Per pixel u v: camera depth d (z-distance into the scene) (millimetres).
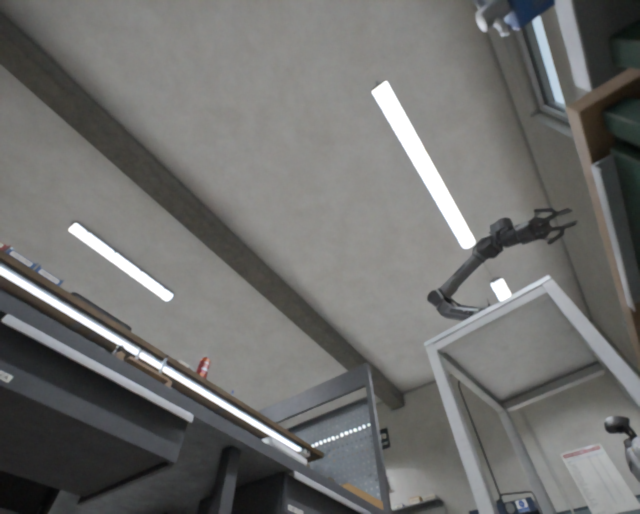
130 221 3586
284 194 3425
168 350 4830
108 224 3604
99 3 2501
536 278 4124
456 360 1017
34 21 2560
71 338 911
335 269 4002
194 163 3224
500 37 2480
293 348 4839
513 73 2612
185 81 2812
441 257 3918
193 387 1785
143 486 1435
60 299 1426
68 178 3296
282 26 2598
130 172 3060
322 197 3450
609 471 3522
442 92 2886
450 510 4130
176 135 3068
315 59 2730
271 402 5649
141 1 2497
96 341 1595
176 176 3298
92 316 1497
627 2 441
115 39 2633
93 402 904
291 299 4035
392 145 3147
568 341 972
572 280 4151
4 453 970
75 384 889
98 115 2839
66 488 1118
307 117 2991
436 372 904
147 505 1560
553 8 1747
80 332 1557
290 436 2155
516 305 857
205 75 2787
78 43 2646
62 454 978
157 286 4036
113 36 2622
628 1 440
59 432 905
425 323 4568
